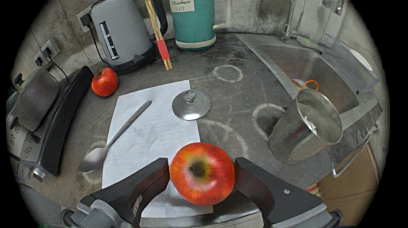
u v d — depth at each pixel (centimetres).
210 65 27.7
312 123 13.3
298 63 41.0
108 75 21.9
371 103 16.7
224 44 34.4
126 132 19.2
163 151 17.0
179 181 9.6
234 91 22.4
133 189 6.7
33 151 10.4
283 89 22.1
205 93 21.8
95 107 23.8
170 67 27.4
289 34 32.6
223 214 11.8
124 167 15.8
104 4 14.4
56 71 32.4
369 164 19.4
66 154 17.0
